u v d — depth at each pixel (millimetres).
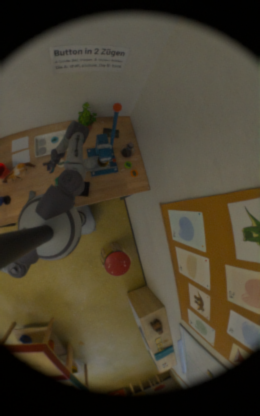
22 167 659
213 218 506
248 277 355
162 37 365
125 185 971
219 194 464
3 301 1161
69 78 518
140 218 1419
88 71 514
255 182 315
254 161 302
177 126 583
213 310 544
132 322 1725
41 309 1347
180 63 400
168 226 884
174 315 1079
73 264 1591
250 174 326
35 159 786
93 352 1449
